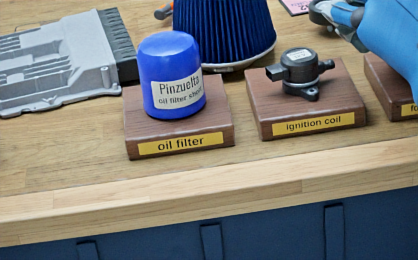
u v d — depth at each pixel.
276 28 1.320
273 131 1.060
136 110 1.100
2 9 1.499
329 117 1.058
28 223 0.988
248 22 1.168
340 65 1.143
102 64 1.191
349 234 1.091
